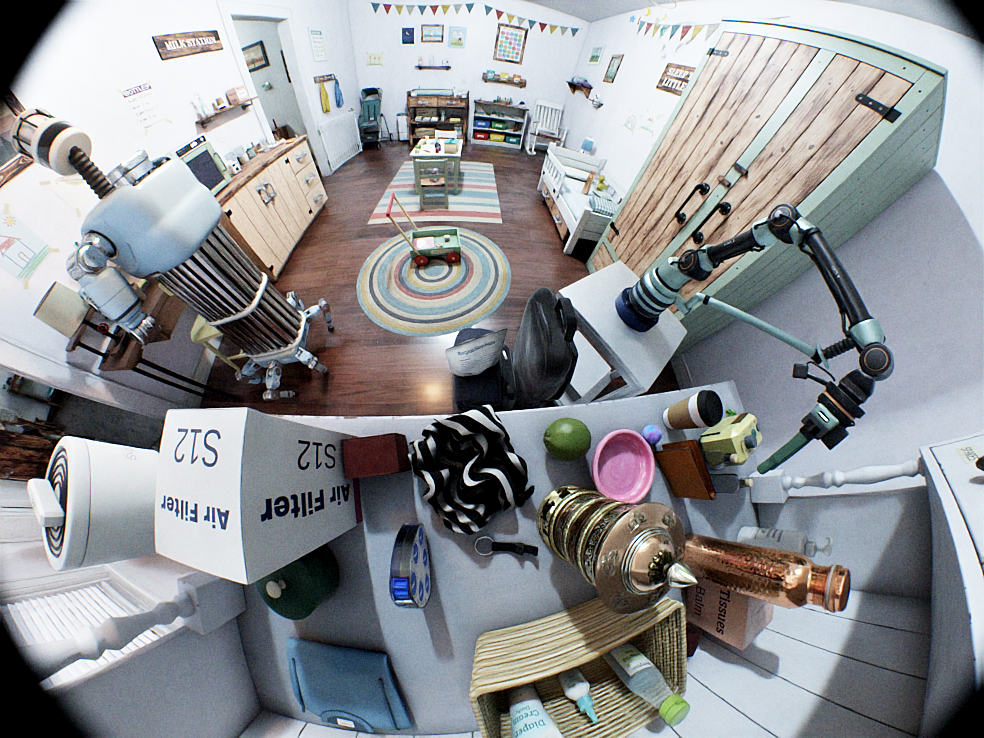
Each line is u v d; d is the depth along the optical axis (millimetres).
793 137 252
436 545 234
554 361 440
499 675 110
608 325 691
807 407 621
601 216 1571
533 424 329
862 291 324
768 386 859
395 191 2001
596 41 1380
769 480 297
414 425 296
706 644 159
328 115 1549
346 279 1406
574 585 234
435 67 1881
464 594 210
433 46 1554
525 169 2796
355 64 1465
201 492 63
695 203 780
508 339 1438
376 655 132
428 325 1370
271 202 984
